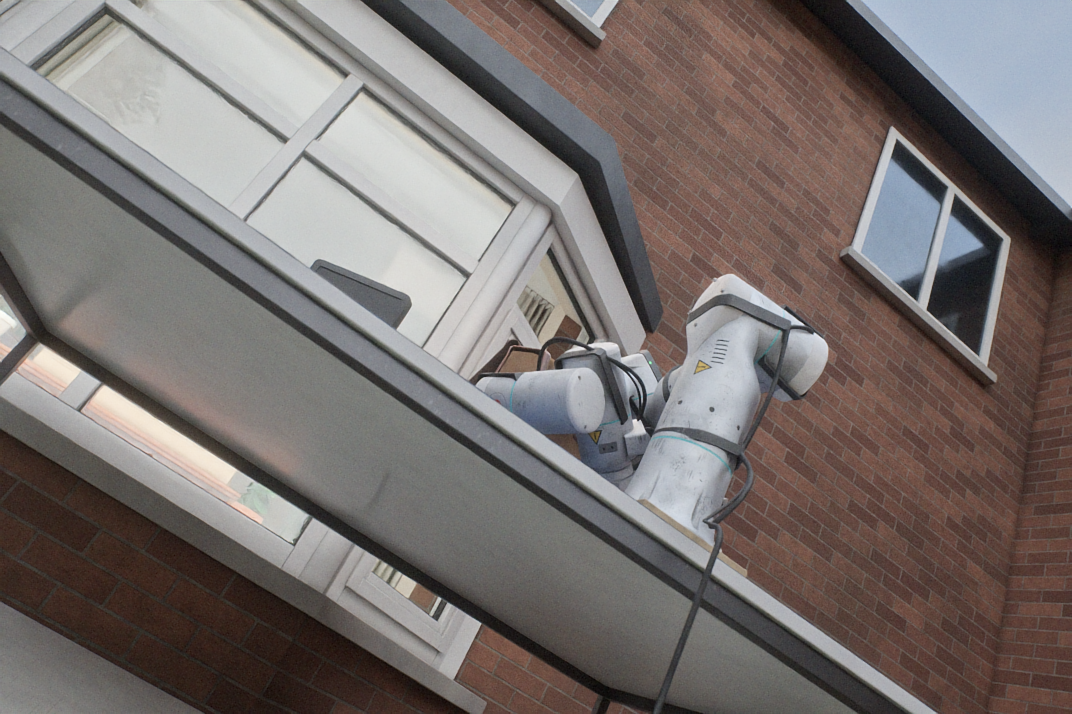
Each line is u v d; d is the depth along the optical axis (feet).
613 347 3.871
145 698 4.763
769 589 10.842
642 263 10.383
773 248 12.862
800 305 12.763
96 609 5.688
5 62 2.239
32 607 5.515
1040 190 15.537
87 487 5.887
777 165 13.519
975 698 12.032
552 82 11.729
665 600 3.505
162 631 5.838
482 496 3.526
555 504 2.755
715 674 4.315
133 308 3.800
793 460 11.726
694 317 3.719
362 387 3.041
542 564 4.086
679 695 5.475
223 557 6.060
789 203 13.372
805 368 3.590
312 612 6.237
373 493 4.695
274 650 6.147
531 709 8.855
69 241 3.365
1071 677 11.284
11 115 2.237
